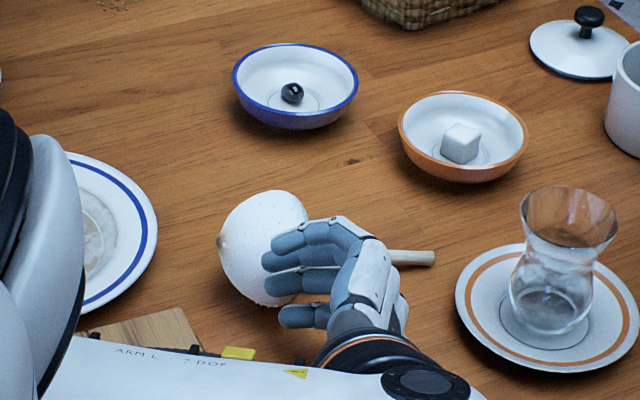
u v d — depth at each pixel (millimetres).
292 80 1010
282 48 1009
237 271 805
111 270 826
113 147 948
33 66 1017
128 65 1027
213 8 1099
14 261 264
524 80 1051
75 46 1042
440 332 830
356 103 1011
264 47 1004
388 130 987
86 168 900
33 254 259
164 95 1001
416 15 1075
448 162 951
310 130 980
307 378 547
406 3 1071
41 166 283
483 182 948
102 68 1022
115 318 819
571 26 1087
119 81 1010
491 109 974
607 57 1060
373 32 1089
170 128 970
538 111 1020
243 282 807
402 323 711
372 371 583
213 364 554
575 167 969
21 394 156
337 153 962
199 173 933
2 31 1050
